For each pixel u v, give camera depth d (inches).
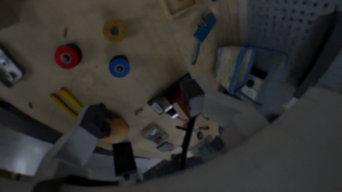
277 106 15.42
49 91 6.08
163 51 10.51
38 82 5.30
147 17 8.17
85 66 7.22
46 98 6.07
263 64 14.34
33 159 6.88
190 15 10.06
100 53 7.50
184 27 10.40
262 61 14.23
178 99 12.41
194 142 30.96
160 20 8.85
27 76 4.61
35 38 4.25
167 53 10.85
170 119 16.84
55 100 6.23
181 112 17.49
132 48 8.77
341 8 2.92
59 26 4.99
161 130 16.33
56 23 4.79
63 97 6.99
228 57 12.54
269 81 14.82
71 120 8.17
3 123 4.03
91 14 5.90
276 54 11.38
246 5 11.94
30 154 6.50
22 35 3.58
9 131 4.45
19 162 5.50
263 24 10.80
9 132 4.46
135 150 16.41
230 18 13.23
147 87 11.52
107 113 2.29
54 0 4.10
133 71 9.81
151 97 12.49
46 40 4.78
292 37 8.32
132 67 9.58
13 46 3.36
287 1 6.77
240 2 12.41
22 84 4.47
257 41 13.13
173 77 12.82
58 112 7.11
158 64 10.91
